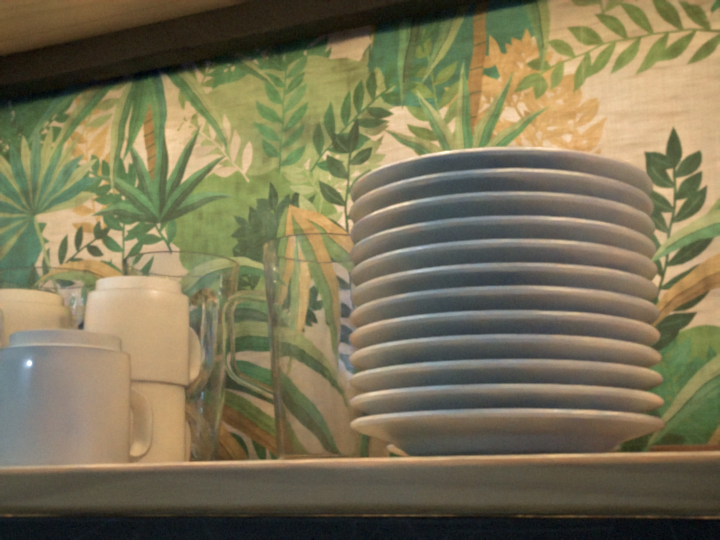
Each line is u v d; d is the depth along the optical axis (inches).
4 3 31.51
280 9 30.67
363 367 17.04
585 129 27.71
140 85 34.26
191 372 25.37
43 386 17.87
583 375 15.14
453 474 13.78
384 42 30.73
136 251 33.12
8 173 35.96
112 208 33.82
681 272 26.02
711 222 25.94
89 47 33.48
